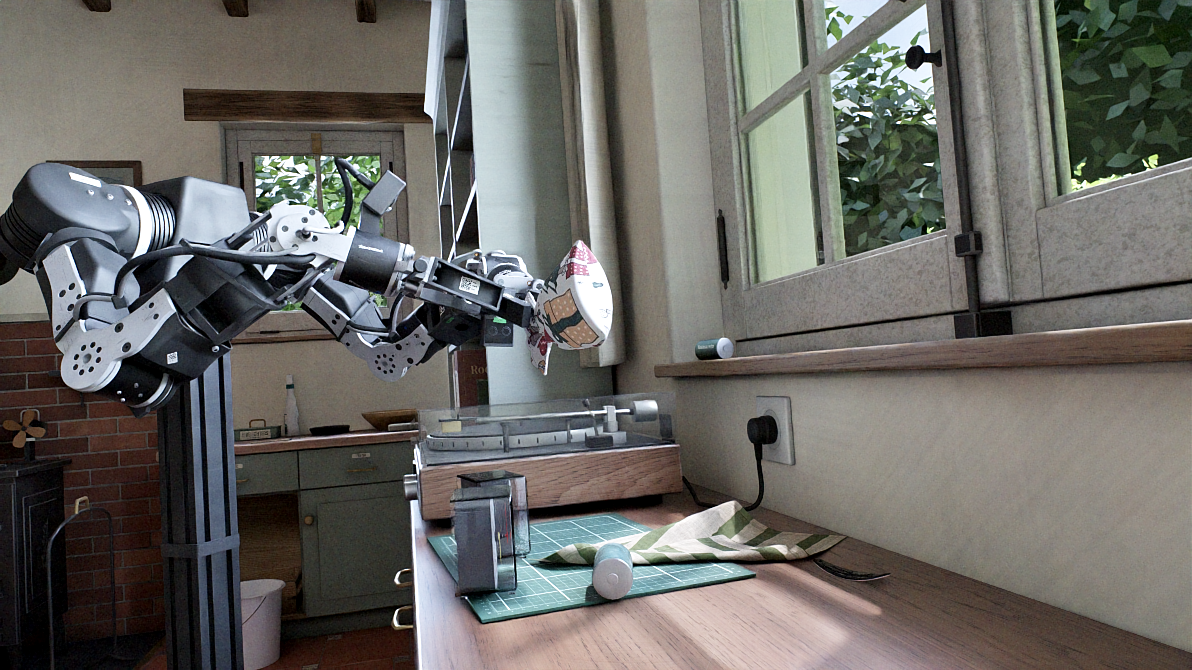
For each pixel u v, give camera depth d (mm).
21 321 3253
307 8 3643
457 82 2470
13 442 3037
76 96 3386
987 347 583
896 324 914
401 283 744
